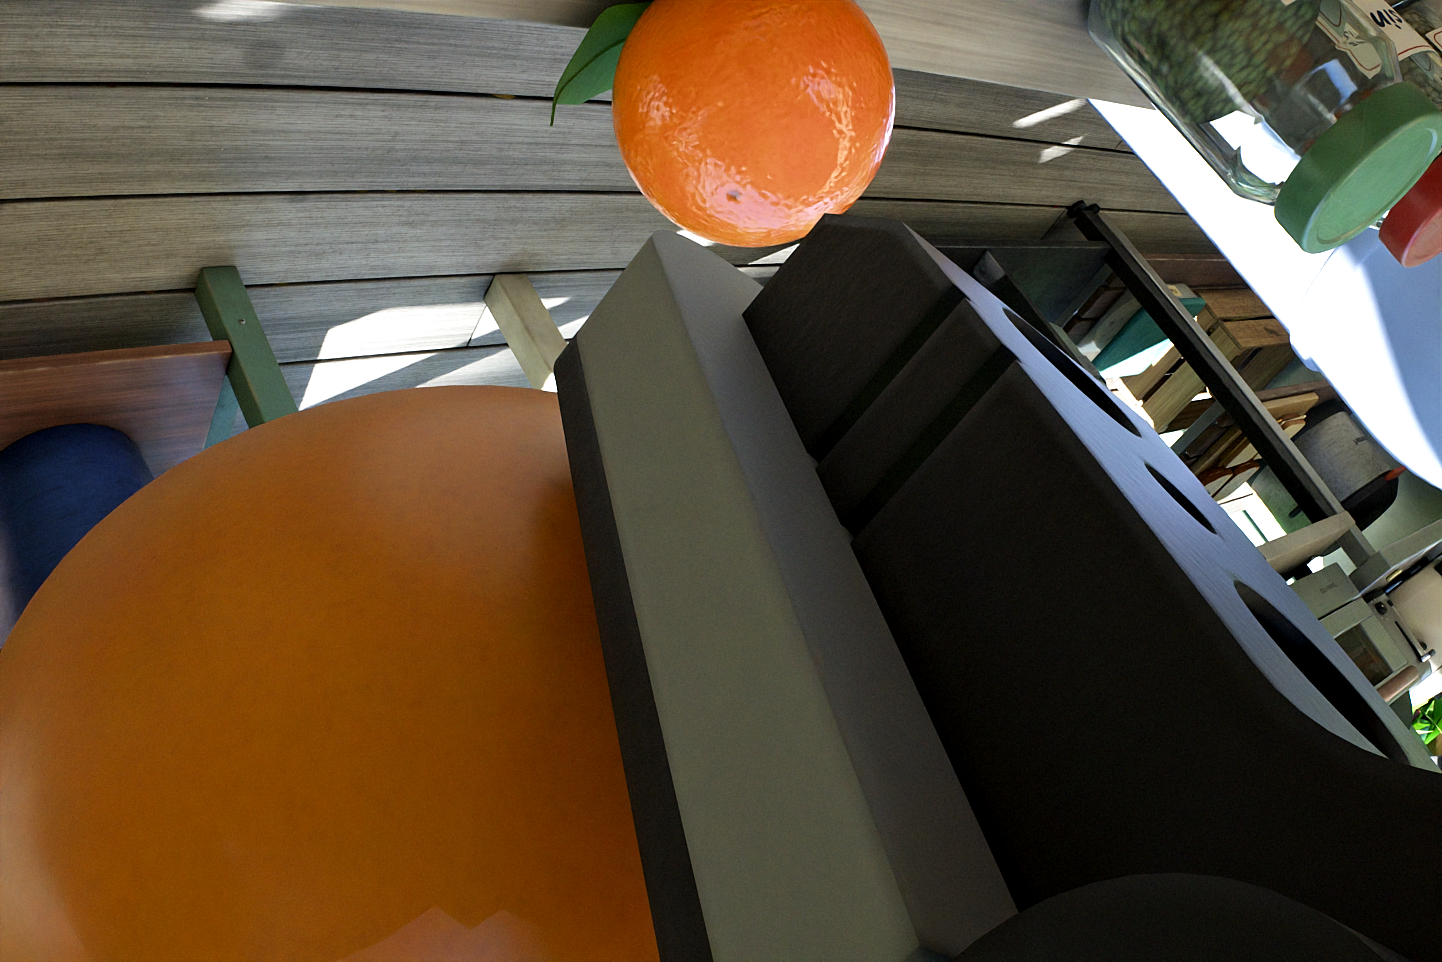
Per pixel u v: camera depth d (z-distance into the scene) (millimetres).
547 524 51
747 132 308
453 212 1590
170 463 1482
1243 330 2731
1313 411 2636
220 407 1479
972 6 424
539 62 1455
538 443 55
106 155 1236
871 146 324
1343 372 1172
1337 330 1143
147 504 55
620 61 329
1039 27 454
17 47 1077
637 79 319
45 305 1349
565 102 348
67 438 1317
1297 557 2056
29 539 1238
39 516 1251
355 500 51
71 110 1168
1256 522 3159
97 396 1324
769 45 304
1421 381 1069
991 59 456
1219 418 2339
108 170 1252
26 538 1240
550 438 56
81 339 1421
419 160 1485
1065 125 2178
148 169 1281
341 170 1432
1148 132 1275
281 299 1553
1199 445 2379
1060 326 2576
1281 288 1198
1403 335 1067
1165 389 2827
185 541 51
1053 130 2172
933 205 2179
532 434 56
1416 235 481
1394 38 481
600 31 339
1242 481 2620
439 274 1674
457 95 1436
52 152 1195
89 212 1282
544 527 50
